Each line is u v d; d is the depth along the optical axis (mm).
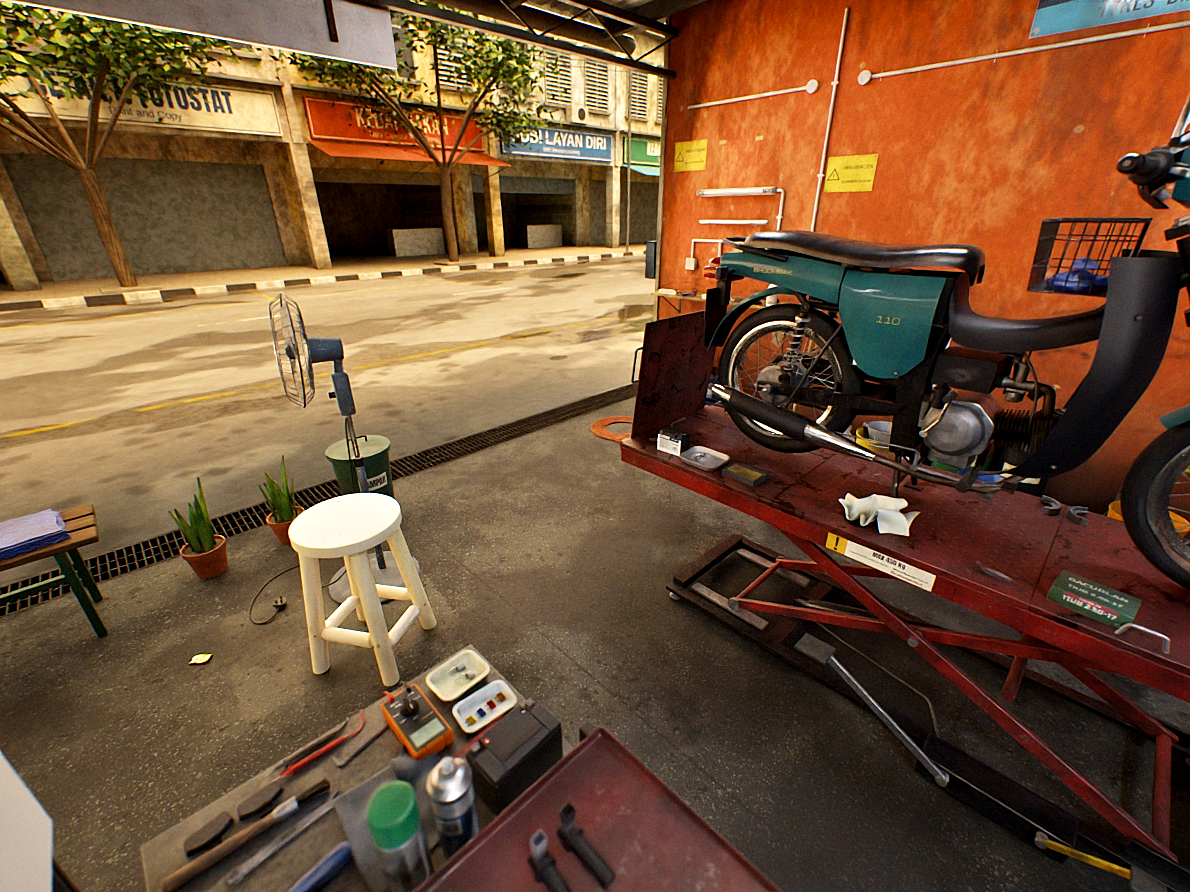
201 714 1808
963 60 2694
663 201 4274
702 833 724
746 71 3501
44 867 660
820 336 1762
